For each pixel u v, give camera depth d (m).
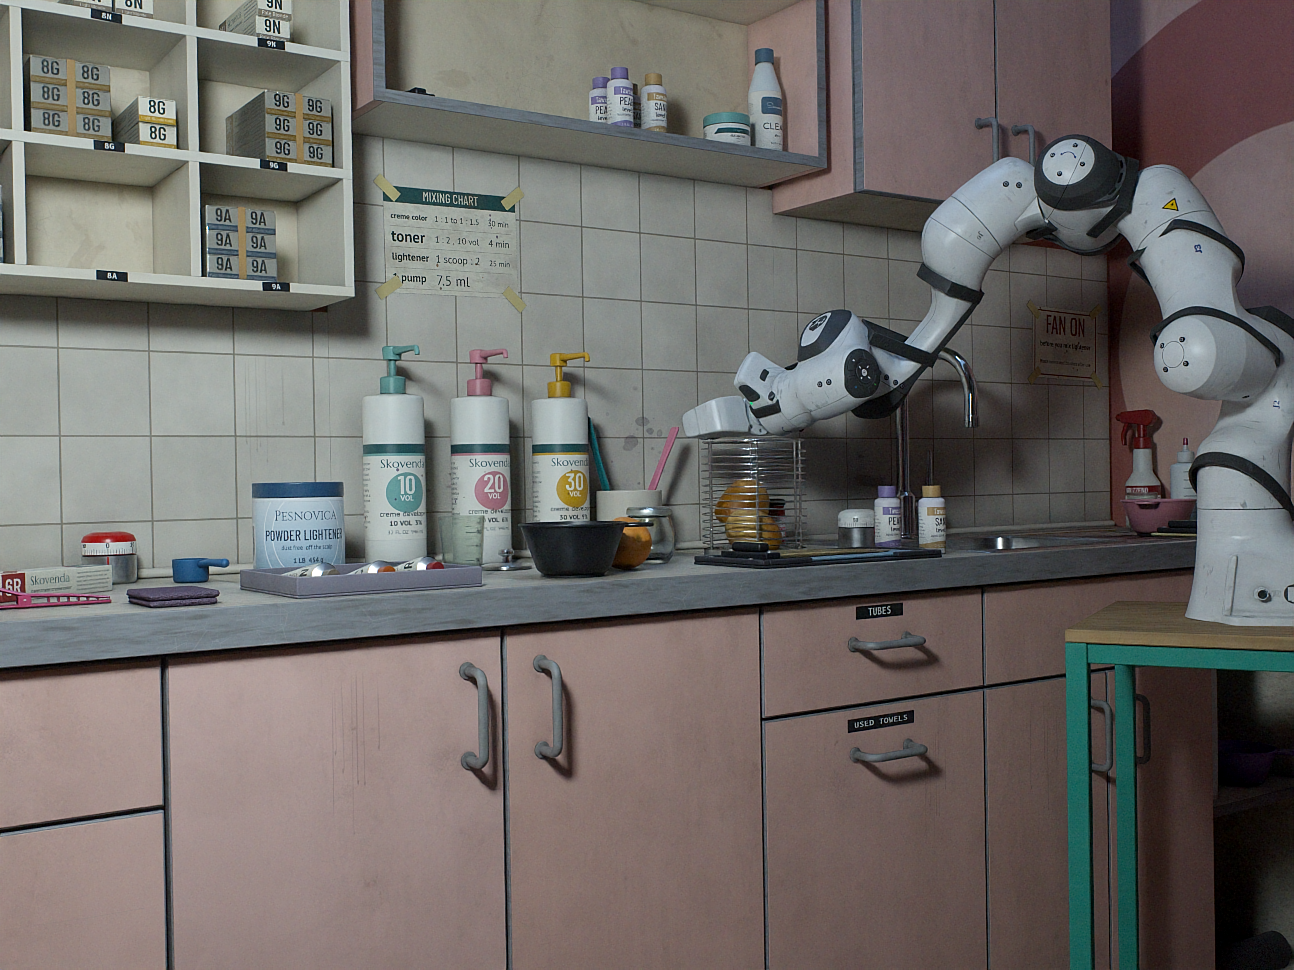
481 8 2.002
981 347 2.599
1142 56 2.756
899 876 1.820
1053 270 2.717
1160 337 1.706
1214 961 2.221
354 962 1.387
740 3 2.173
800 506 1.954
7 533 1.638
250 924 1.327
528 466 2.042
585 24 2.103
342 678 1.380
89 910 1.243
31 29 1.567
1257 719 2.537
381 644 1.404
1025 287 2.670
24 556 1.648
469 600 1.441
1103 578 2.063
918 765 1.841
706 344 2.230
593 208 2.107
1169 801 2.154
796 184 2.257
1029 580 1.942
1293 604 1.663
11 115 1.491
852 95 2.142
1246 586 1.680
